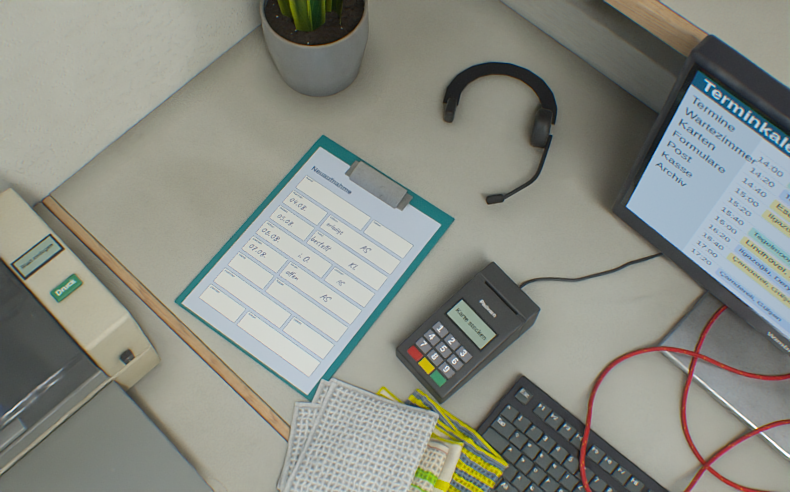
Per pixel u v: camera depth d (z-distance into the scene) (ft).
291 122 4.411
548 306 4.028
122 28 3.893
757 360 3.888
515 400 3.784
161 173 4.288
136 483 3.466
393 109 4.448
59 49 3.687
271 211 4.198
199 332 3.962
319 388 3.843
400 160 4.329
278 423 3.799
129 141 4.359
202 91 4.481
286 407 3.828
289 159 4.326
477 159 4.335
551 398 3.784
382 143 4.367
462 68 4.552
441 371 3.773
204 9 4.239
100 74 3.978
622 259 4.126
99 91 4.047
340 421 3.739
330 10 4.175
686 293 4.060
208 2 4.228
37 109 3.818
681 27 3.204
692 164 3.294
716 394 3.826
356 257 4.105
